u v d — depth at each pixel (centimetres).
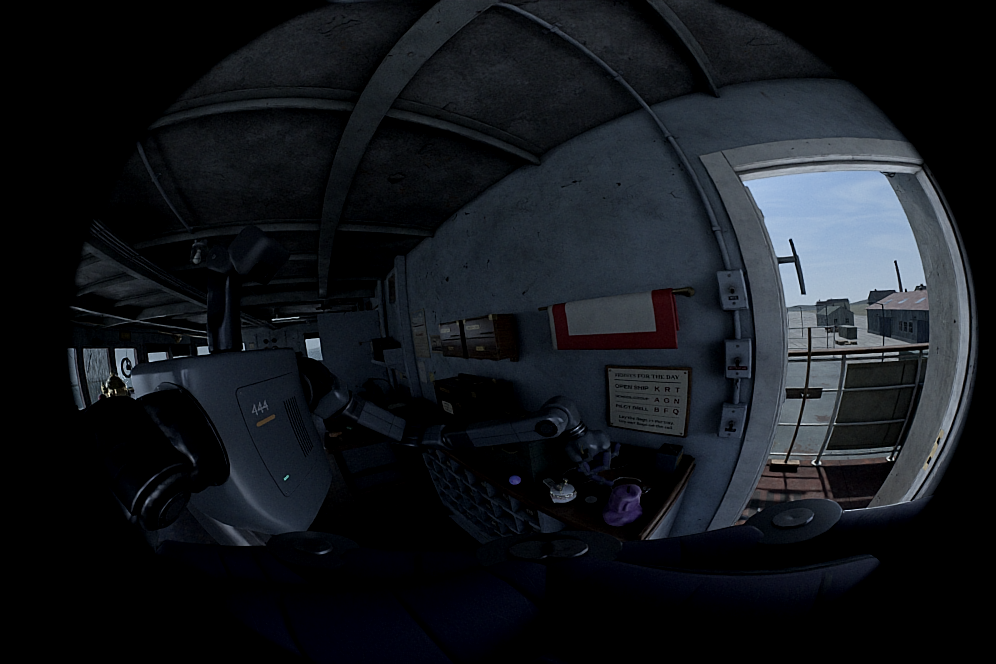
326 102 26.0
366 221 120.6
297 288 225.2
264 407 20.1
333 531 91.4
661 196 56.0
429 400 196.8
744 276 45.8
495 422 55.8
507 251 105.4
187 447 6.1
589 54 22.4
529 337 102.7
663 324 57.1
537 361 101.2
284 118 24.7
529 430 50.4
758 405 44.8
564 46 20.7
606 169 65.3
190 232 44.3
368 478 144.8
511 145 72.9
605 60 25.2
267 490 14.3
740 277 44.0
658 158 52.0
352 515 115.6
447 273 146.0
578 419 56.0
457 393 106.6
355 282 260.1
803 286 43.5
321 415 43.5
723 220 45.9
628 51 19.3
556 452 68.4
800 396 106.8
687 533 54.5
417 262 180.4
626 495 40.3
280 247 23.3
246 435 15.3
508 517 74.5
